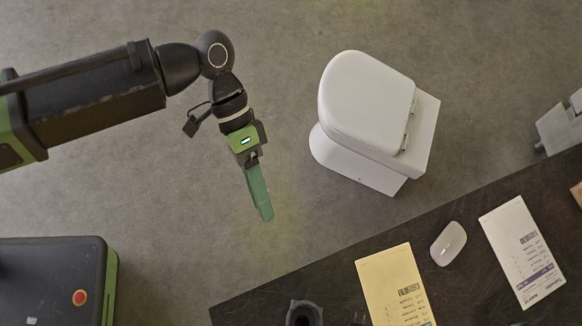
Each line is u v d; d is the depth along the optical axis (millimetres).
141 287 1771
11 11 2113
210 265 1844
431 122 1776
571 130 2026
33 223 1791
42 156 656
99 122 669
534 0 2698
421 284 996
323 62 2290
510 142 2299
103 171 1911
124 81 646
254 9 2341
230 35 2260
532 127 2356
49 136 642
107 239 1815
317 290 957
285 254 1909
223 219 1920
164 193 1920
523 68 2492
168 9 2257
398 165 1716
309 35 2337
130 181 1915
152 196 1907
